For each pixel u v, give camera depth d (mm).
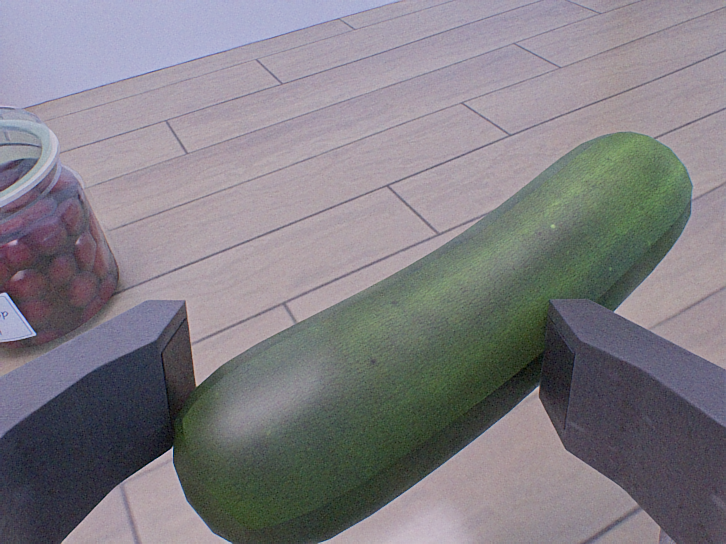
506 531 248
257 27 613
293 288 358
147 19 556
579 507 253
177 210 422
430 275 136
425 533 249
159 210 423
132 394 110
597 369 109
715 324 318
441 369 123
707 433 88
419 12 650
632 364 102
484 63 553
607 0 638
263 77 563
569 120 472
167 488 271
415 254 373
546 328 132
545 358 132
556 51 560
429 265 139
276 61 586
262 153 468
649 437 101
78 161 477
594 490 258
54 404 93
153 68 586
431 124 482
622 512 250
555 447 273
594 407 111
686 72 515
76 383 98
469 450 275
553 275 135
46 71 540
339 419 113
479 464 270
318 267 370
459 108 497
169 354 119
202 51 600
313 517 111
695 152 430
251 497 107
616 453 109
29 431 89
